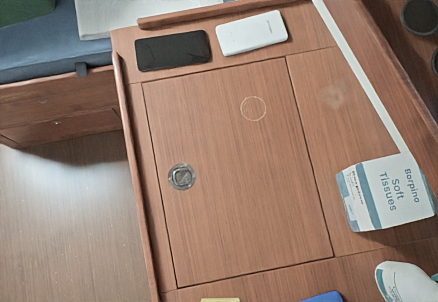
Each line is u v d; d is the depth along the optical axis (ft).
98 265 5.298
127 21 3.488
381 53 1.846
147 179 2.930
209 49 3.113
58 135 5.369
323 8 3.114
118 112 4.968
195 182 2.926
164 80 3.067
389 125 2.966
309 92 3.050
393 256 2.832
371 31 1.854
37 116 4.582
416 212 2.482
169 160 2.955
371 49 1.906
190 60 3.065
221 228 2.866
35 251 5.330
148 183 2.924
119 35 3.133
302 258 2.829
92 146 5.587
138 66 3.056
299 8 3.175
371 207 2.487
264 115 3.017
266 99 3.040
